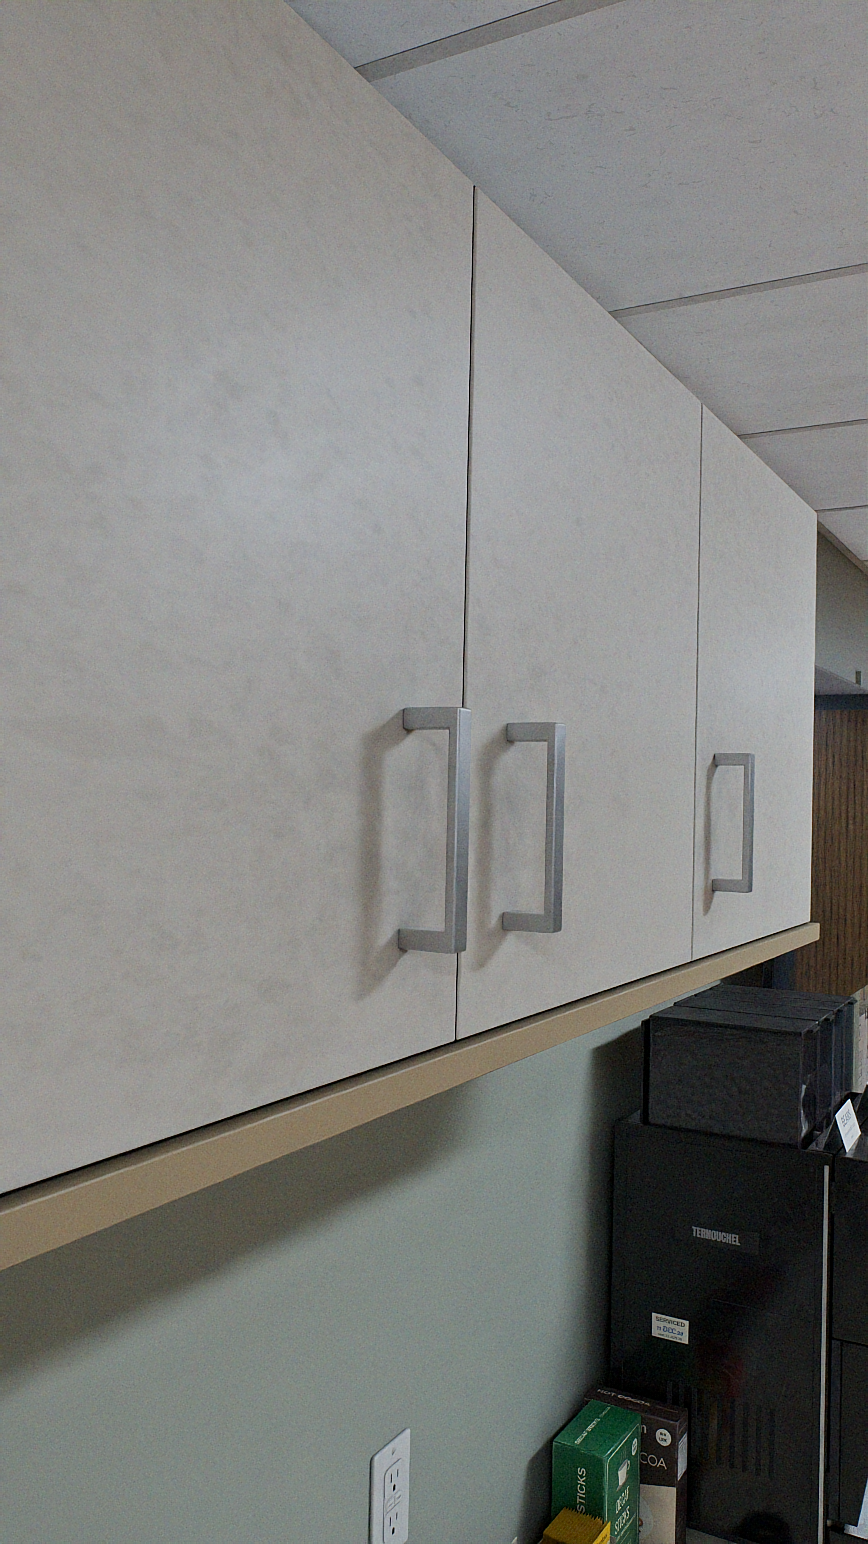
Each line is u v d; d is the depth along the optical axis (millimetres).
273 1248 1062
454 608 608
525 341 676
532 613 687
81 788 393
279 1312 1070
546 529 702
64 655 386
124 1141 412
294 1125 486
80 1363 867
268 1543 1060
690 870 940
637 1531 1576
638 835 840
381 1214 1216
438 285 591
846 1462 1509
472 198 620
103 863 402
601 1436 1523
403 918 568
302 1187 1098
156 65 419
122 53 405
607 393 781
